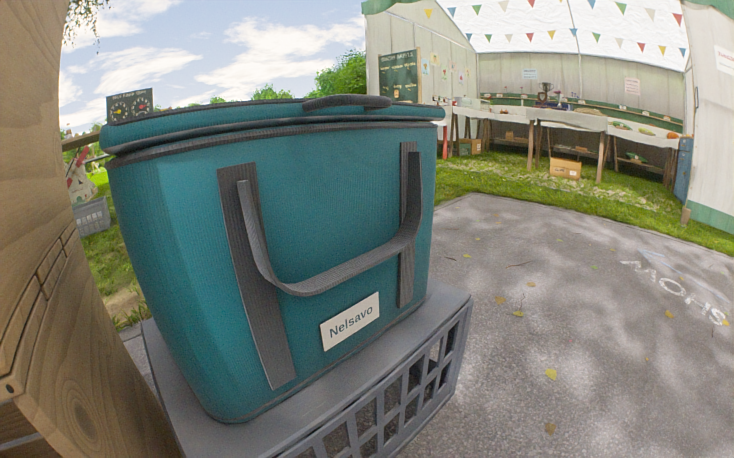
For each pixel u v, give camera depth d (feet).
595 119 7.029
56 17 0.353
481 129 17.679
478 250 3.610
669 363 1.318
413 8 10.885
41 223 0.434
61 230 0.606
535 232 4.118
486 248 3.655
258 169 0.567
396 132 0.841
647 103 9.415
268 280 0.624
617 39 7.724
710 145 3.058
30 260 0.332
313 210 0.700
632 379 1.353
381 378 0.919
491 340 2.065
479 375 1.752
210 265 0.539
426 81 12.830
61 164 0.680
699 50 2.305
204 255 0.525
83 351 0.505
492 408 1.481
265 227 0.616
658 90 8.574
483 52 15.412
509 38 11.698
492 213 5.048
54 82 0.518
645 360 1.460
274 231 0.635
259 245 0.550
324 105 0.562
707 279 2.140
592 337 1.878
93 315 0.737
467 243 3.831
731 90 1.926
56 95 0.567
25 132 0.326
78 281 0.679
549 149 13.551
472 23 12.798
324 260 0.769
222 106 0.473
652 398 1.125
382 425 1.030
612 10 6.785
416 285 1.166
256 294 0.628
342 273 0.744
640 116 9.853
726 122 2.424
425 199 1.048
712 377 0.926
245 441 0.641
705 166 3.342
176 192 0.453
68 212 0.725
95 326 0.714
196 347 0.556
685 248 3.126
